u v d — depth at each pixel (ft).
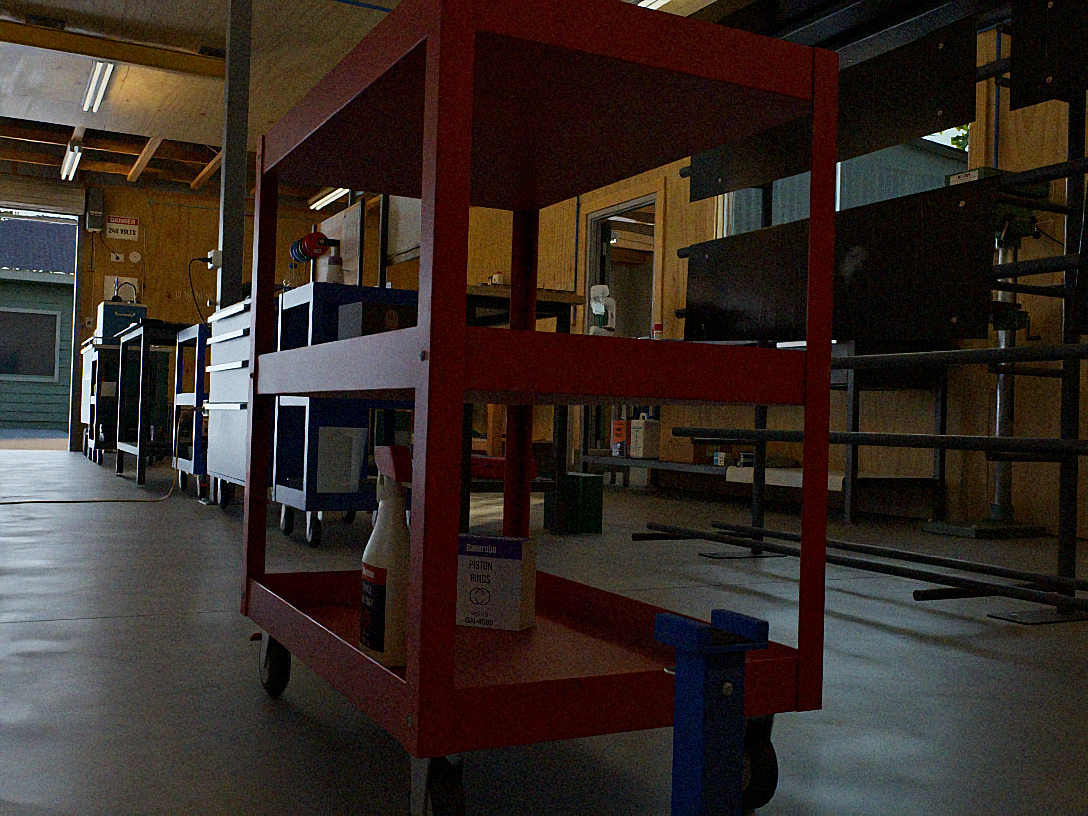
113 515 14.215
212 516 14.496
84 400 30.628
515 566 5.123
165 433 35.285
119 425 22.364
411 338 3.381
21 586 8.423
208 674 5.795
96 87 23.261
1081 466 14.979
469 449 12.314
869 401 18.634
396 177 5.357
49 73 22.859
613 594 5.191
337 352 4.101
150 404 26.772
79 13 19.320
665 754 4.637
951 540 14.358
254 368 5.357
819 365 3.903
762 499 11.963
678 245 24.022
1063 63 7.643
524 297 6.164
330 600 5.631
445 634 3.232
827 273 3.921
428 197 3.264
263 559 5.481
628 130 4.368
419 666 3.195
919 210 8.781
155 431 26.817
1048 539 14.922
